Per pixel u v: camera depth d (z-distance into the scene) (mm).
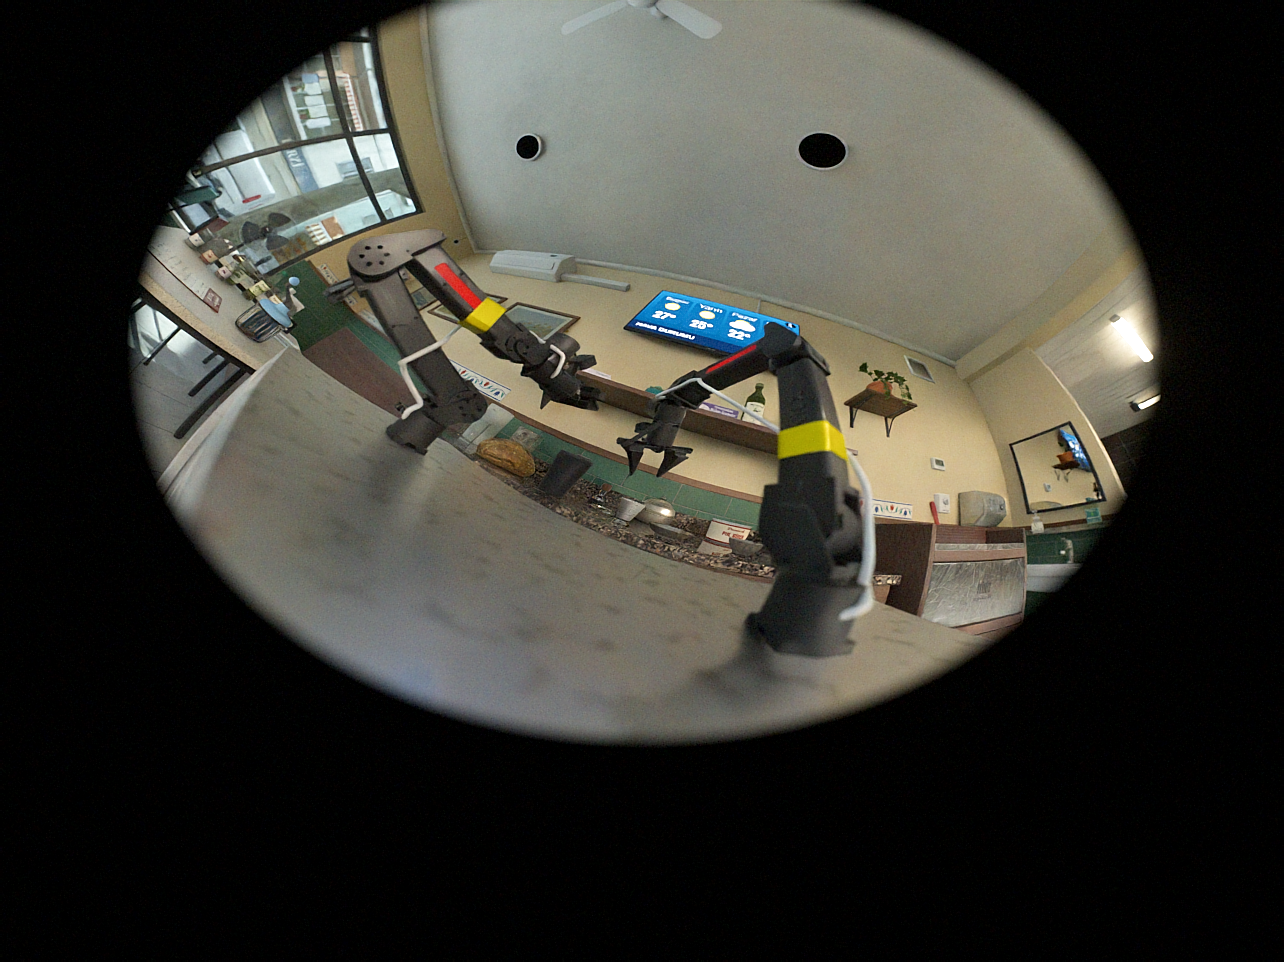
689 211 1462
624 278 1965
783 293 1734
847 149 679
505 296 1723
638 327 1341
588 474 812
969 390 1131
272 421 56
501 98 830
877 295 1361
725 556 316
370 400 859
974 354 1137
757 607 98
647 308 1487
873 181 780
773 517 127
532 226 2029
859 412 1033
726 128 850
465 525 116
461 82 640
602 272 2048
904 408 881
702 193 1308
